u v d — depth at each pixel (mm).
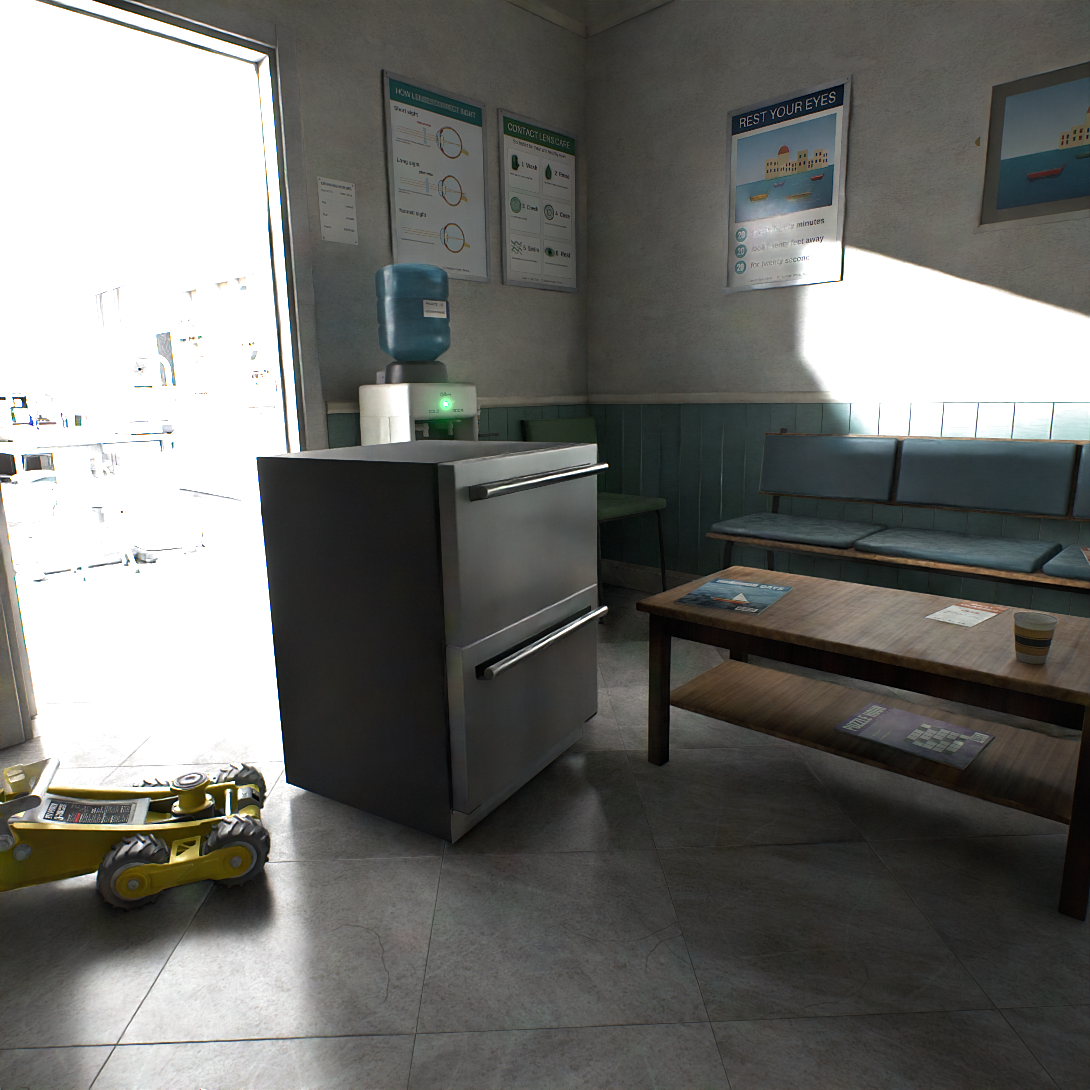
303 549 1693
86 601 3716
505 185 3217
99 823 1506
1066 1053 1102
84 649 2996
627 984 1250
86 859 1475
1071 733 2110
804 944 1332
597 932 1372
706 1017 1180
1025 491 2420
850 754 1666
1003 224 2434
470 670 1536
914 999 1206
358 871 1562
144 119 3755
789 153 2889
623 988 1241
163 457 8476
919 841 1626
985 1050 1110
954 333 2599
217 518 6222
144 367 4497
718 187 3119
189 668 2762
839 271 2822
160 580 4119
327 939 1367
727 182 3075
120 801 1594
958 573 2307
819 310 2909
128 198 7951
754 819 1722
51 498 7740
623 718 2268
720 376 3248
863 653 1538
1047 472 2378
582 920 1404
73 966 1312
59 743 2174
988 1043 1122
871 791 1831
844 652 1564
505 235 3243
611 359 3638
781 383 3062
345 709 1716
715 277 3192
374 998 1231
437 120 2934
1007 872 1516
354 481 1574
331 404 2750
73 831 1458
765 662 2708
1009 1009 1182
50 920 1430
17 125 5783
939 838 1636
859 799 1797
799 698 1964
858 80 2685
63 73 4886
